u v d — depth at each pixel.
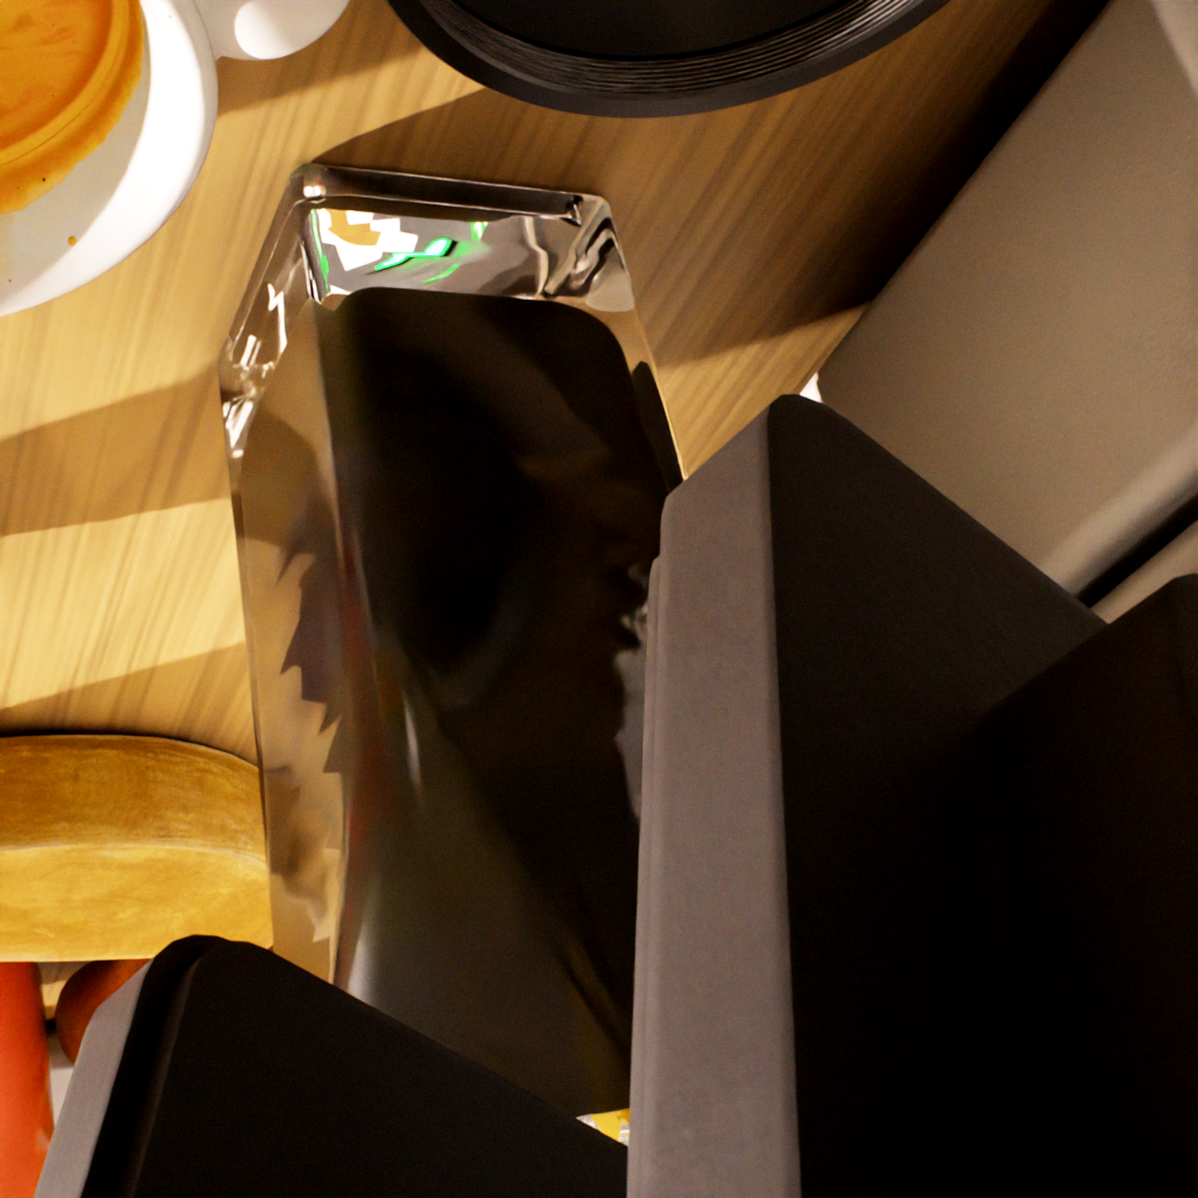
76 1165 0.073
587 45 0.223
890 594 0.057
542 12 0.220
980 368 0.255
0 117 0.186
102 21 0.177
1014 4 0.254
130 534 0.333
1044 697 0.053
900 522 0.061
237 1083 0.076
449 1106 0.083
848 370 0.287
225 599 0.362
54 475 0.311
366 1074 0.080
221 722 0.412
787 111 0.264
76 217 0.187
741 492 0.057
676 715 0.053
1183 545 0.223
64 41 0.178
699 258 0.292
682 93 0.224
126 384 0.292
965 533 0.064
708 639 0.054
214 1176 0.072
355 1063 0.080
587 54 0.223
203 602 0.361
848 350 0.287
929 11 0.219
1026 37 0.260
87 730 0.403
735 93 0.225
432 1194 0.079
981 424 0.255
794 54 0.224
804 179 0.279
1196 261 0.216
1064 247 0.239
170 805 0.401
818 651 0.052
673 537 0.059
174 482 0.320
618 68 0.224
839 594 0.055
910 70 0.262
